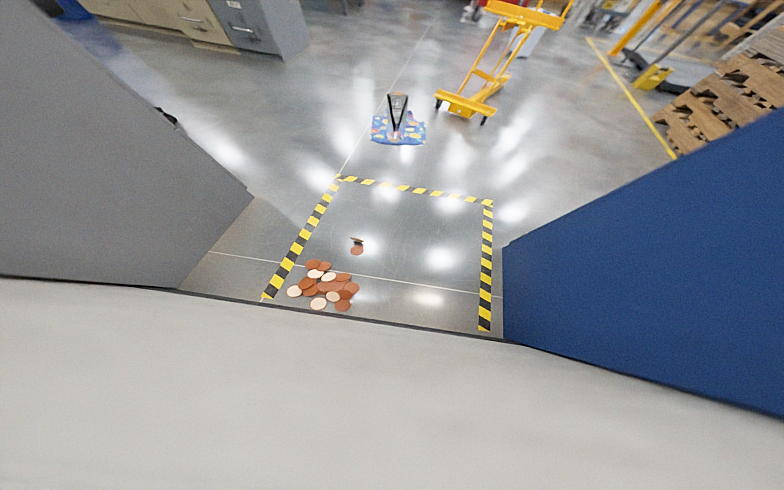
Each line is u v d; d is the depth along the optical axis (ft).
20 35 1.051
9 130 1.092
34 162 1.187
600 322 1.328
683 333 0.956
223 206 2.453
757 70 3.967
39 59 1.116
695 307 0.942
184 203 2.026
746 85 4.054
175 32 5.038
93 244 1.506
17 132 1.114
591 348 1.337
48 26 1.115
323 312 2.123
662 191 1.198
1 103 1.052
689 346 0.926
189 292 2.059
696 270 0.973
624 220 1.363
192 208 2.113
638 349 1.100
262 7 4.051
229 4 4.033
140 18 4.825
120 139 1.489
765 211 0.830
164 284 2.058
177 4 4.154
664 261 1.098
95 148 1.390
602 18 11.126
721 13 11.242
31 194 1.207
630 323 1.168
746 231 0.862
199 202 2.165
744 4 10.592
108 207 1.527
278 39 4.611
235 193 2.564
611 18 10.744
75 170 1.335
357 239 2.537
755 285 0.804
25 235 1.226
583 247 1.610
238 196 2.620
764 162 0.867
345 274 2.428
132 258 1.751
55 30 1.144
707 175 1.029
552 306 1.742
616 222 1.411
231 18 4.245
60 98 1.210
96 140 1.384
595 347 1.315
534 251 2.182
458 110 4.330
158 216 1.847
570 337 1.502
